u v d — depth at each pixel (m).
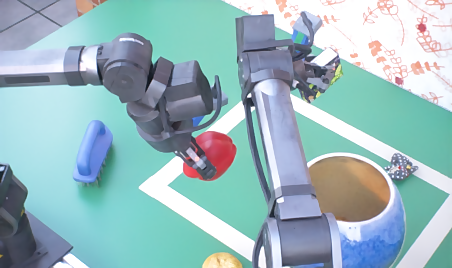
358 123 1.550
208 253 1.293
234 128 1.529
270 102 0.922
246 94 0.959
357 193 1.268
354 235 1.063
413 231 1.341
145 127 0.960
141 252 1.291
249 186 1.412
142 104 0.945
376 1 1.543
